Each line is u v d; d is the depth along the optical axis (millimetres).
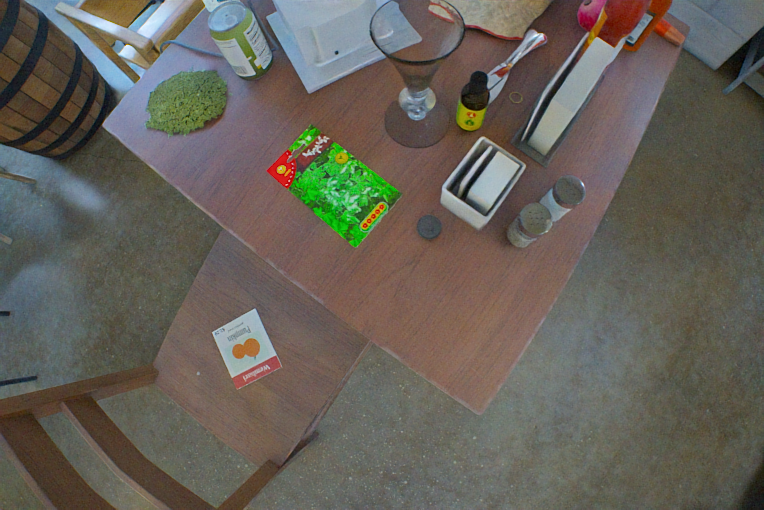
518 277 455
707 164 1226
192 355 761
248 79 521
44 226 1356
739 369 1080
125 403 1195
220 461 1142
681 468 1037
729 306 1124
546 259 457
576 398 1114
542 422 1108
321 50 491
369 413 1148
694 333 1119
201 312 777
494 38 522
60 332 1261
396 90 512
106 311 1264
